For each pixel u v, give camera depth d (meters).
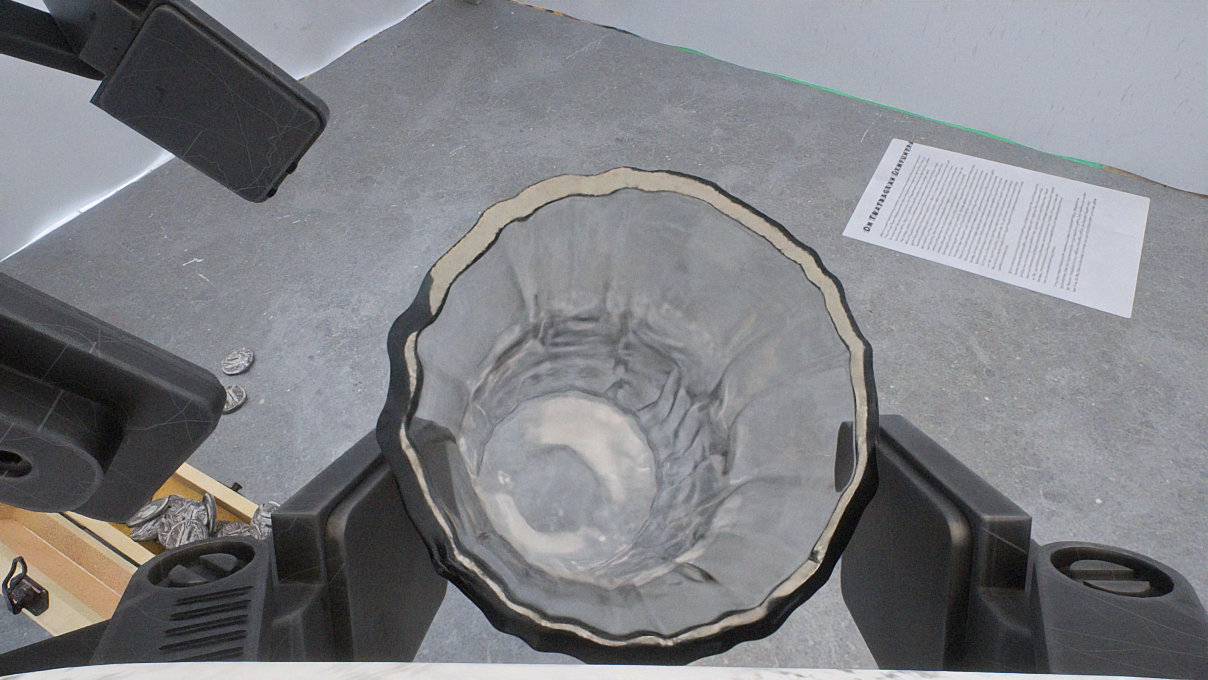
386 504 0.090
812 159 0.652
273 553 0.083
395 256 0.613
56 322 0.085
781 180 0.637
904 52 0.652
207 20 0.150
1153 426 0.453
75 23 0.148
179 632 0.058
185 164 0.729
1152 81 0.554
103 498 0.103
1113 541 0.408
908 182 0.621
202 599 0.063
